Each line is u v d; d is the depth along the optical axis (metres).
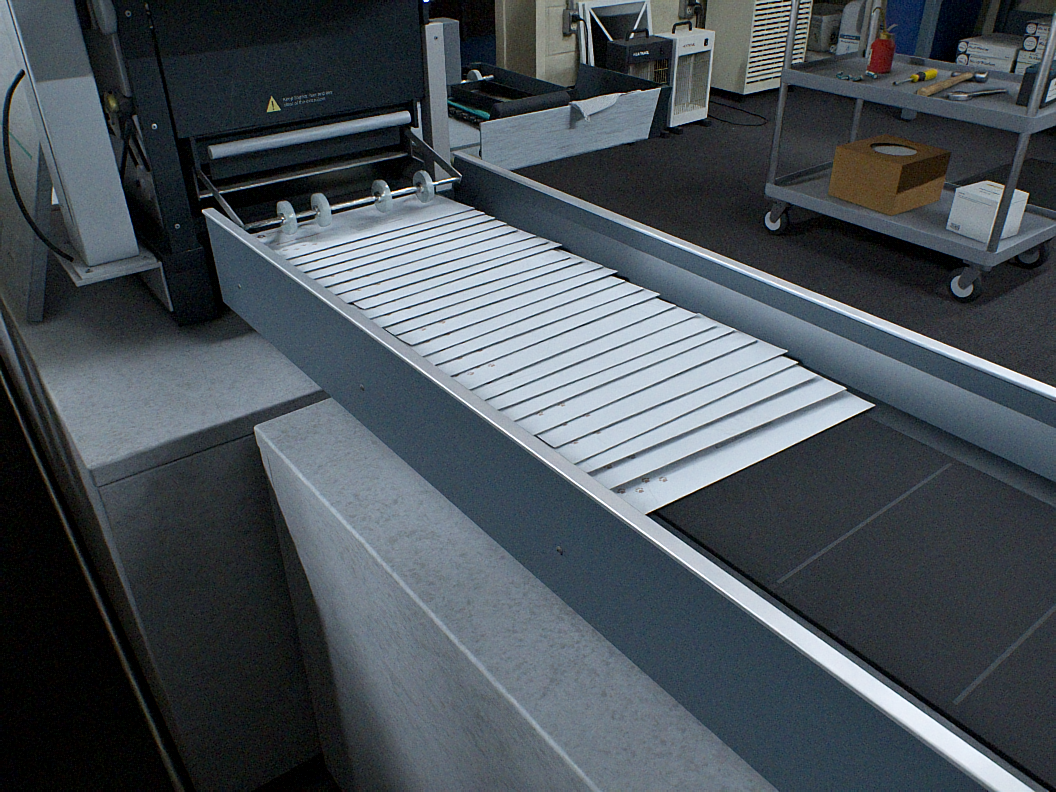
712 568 0.460
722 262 0.800
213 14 0.918
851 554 0.537
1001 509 0.572
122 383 0.949
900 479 0.600
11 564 1.586
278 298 0.836
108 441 0.856
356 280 0.869
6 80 1.124
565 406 0.668
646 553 0.493
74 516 1.550
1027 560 0.531
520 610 0.661
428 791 0.824
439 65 1.090
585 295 0.831
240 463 0.915
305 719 1.139
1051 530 0.554
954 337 2.283
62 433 1.011
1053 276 2.597
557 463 0.540
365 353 0.715
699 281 0.826
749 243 2.834
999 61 3.826
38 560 1.595
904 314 2.397
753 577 0.521
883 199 2.613
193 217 1.093
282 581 1.016
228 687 1.037
